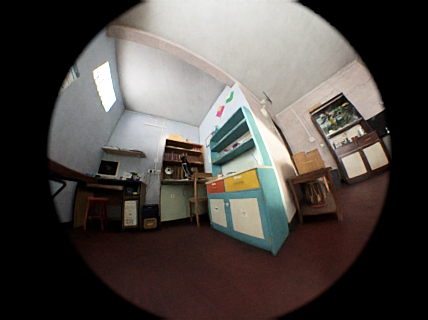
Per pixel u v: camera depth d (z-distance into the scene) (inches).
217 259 17.58
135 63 36.61
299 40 29.97
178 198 58.12
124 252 14.81
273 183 26.51
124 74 39.52
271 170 29.24
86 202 24.49
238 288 8.41
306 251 11.81
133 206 36.36
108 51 18.97
